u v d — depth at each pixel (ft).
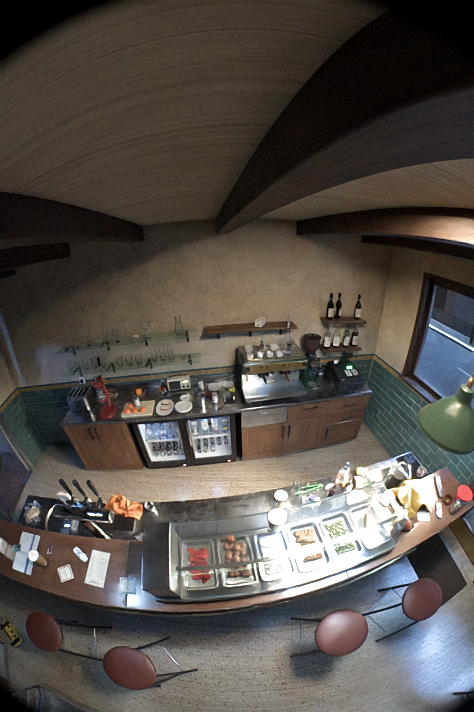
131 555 3.218
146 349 8.372
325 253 7.719
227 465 9.486
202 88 0.620
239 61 0.411
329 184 1.195
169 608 2.459
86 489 7.868
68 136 0.725
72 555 2.922
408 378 8.194
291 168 0.999
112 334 7.849
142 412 7.720
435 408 2.201
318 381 9.433
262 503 4.923
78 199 2.136
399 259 7.548
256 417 8.337
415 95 0.190
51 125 0.524
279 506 4.825
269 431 8.813
